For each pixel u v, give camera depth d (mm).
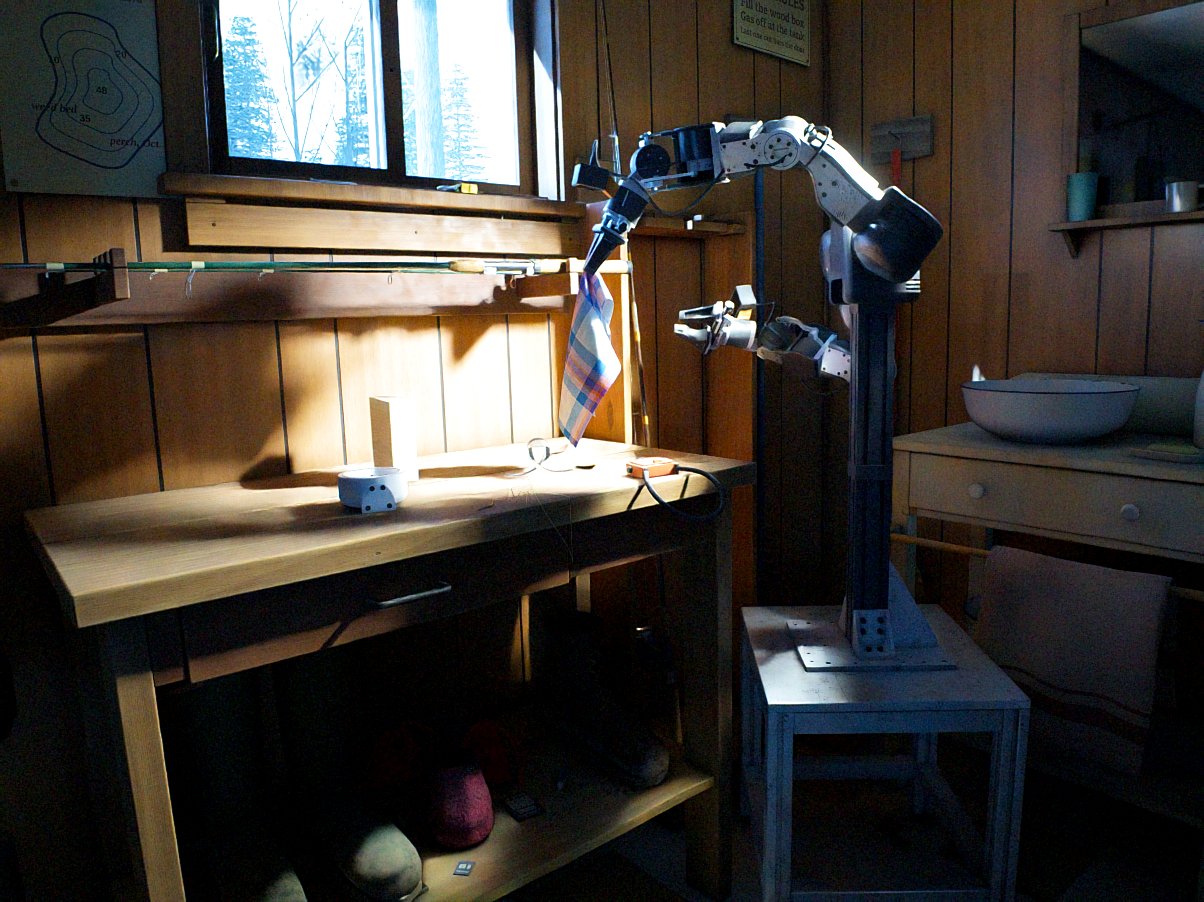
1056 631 1460
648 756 1438
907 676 1361
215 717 1127
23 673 1194
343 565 954
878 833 1706
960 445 1647
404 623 1045
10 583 1174
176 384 1296
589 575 1753
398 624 1039
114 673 835
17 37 1106
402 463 1304
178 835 1323
